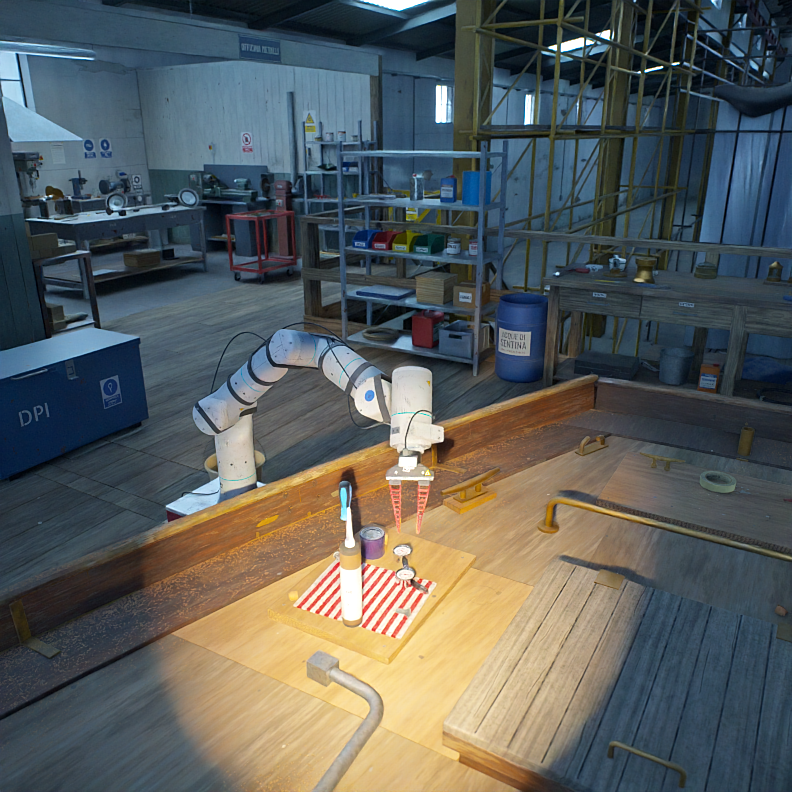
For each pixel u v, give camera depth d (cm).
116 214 841.3
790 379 1157.3
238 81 1026.1
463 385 518.0
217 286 854.3
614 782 117.9
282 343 196.6
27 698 153.2
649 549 200.7
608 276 460.3
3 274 532.2
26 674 160.6
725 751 123.5
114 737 143.0
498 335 521.6
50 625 175.8
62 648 168.8
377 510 224.8
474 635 168.5
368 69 888.2
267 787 130.4
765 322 402.4
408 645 166.0
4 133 513.7
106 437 433.2
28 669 162.2
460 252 543.5
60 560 308.6
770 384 463.8
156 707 150.4
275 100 1003.1
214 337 642.7
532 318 503.1
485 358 546.5
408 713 146.3
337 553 195.3
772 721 129.7
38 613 173.3
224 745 140.0
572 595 165.7
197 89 1069.8
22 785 132.8
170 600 185.0
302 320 698.5
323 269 631.0
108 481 378.6
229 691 154.1
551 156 698.8
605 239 495.1
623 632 153.3
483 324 559.7
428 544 203.1
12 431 372.4
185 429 444.8
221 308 747.9
